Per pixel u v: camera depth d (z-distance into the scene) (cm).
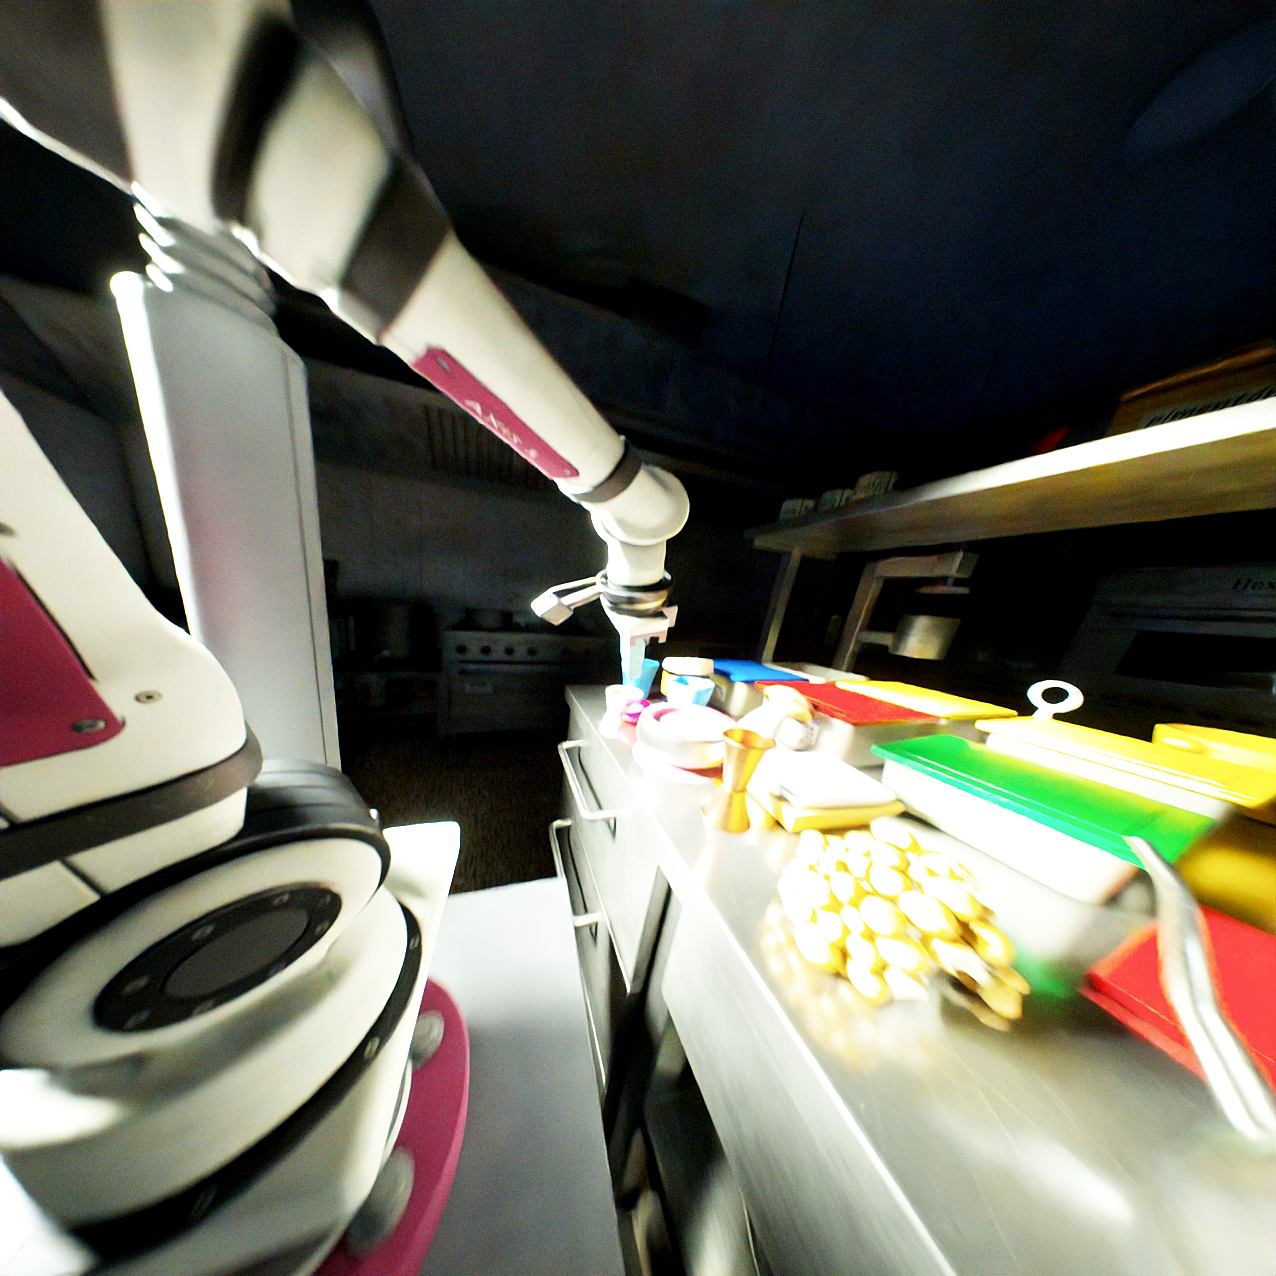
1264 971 19.5
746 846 27.3
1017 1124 13.1
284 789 12.6
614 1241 17.1
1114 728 145.4
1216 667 163.6
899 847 19.8
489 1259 16.4
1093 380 197.1
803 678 61.6
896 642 74.6
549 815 130.7
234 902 9.4
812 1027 15.6
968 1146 12.4
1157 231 123.9
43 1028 7.6
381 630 167.2
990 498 39.7
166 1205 9.8
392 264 9.5
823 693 50.4
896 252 138.7
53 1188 8.7
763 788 31.5
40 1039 7.6
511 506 212.3
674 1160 30.9
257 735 17.6
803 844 21.6
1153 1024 16.9
